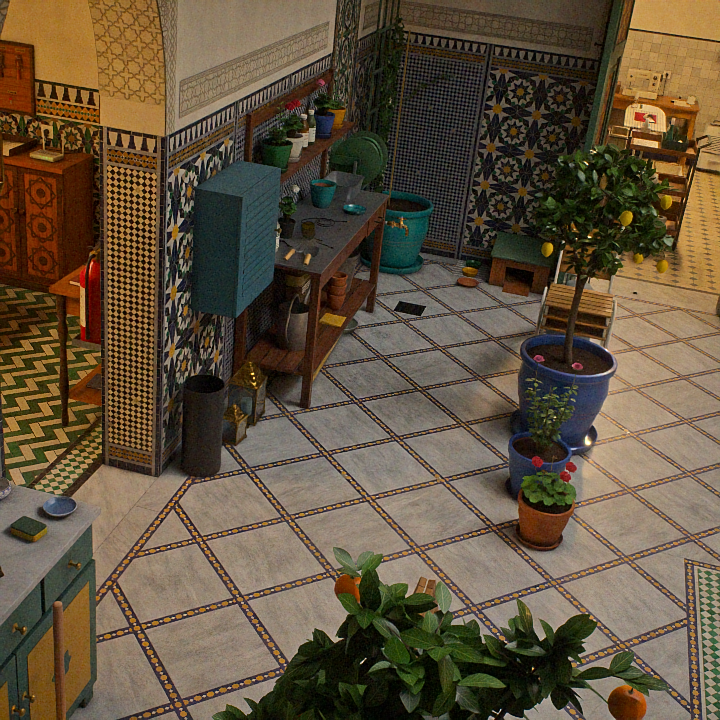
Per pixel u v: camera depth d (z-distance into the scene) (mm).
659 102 11514
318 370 6300
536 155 7890
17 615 3015
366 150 7007
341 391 6128
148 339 4787
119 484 5019
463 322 7248
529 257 7832
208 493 5031
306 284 6422
